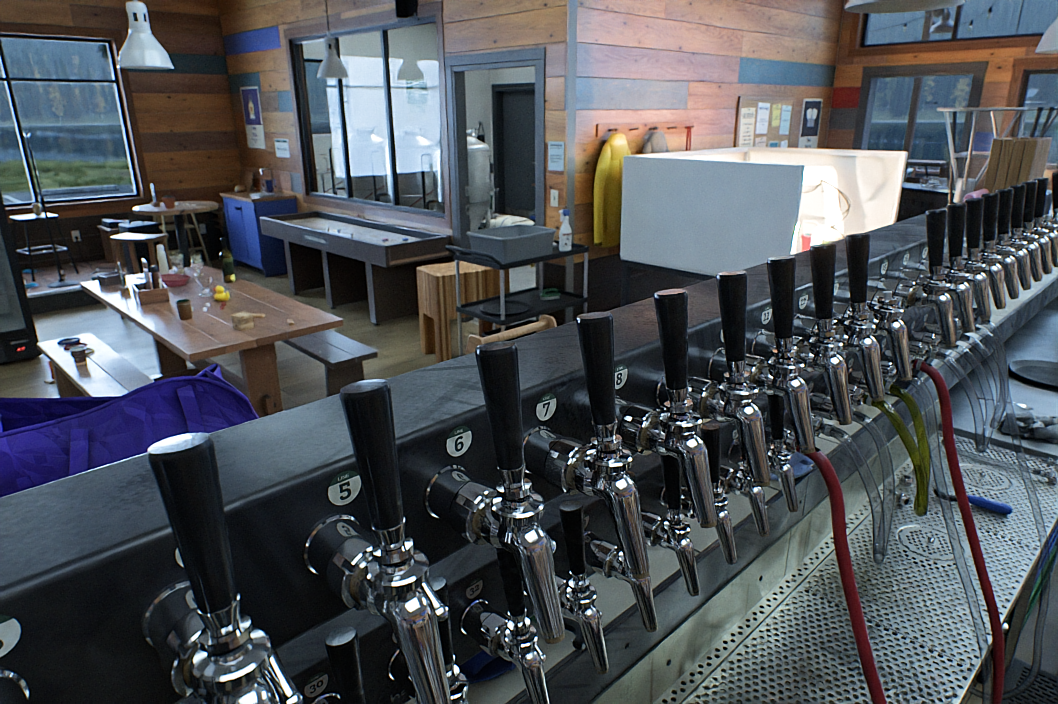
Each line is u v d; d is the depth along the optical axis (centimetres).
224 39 835.0
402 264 572.3
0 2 687.1
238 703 28.4
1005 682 227.6
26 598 29.7
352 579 36.4
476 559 70.5
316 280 728.7
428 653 34.2
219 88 847.0
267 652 29.3
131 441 96.5
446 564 69.7
